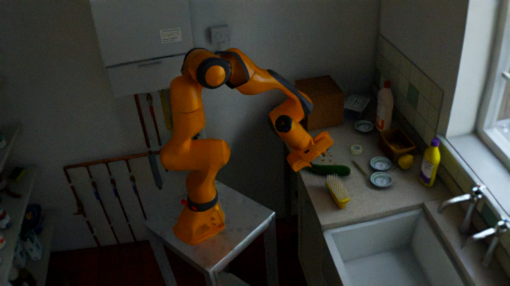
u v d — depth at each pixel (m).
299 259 2.381
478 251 1.412
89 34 1.901
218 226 1.675
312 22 2.095
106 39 1.641
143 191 2.513
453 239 1.477
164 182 2.503
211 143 1.492
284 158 2.498
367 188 1.750
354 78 2.334
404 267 1.690
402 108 2.059
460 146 1.642
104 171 2.375
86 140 2.233
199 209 1.604
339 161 1.908
